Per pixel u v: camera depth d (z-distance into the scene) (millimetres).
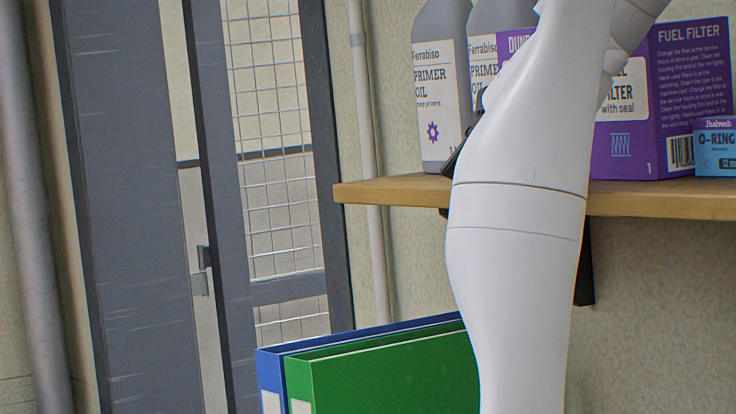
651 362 1797
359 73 2204
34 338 3469
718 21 1494
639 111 1487
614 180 1536
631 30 1393
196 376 3468
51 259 3461
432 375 1771
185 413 3466
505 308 1077
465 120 1806
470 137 1111
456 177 1114
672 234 1729
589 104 1097
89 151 3308
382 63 2198
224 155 3441
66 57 3272
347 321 2400
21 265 3447
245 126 3730
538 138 1078
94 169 3317
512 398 1075
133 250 3374
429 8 1813
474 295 1086
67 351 3603
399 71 2162
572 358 1927
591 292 1864
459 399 1791
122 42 3313
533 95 1078
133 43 3323
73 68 3274
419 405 1768
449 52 1796
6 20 3350
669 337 1762
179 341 3442
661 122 1477
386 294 2258
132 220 3365
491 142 1088
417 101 1868
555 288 1085
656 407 1803
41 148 3526
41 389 3488
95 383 3475
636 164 1504
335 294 2419
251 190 3753
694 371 1735
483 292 1082
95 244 3336
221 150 3437
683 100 1485
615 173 1532
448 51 1797
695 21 1482
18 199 3415
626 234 1798
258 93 3735
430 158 1859
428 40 1820
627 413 1851
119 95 3323
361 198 1827
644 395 1818
